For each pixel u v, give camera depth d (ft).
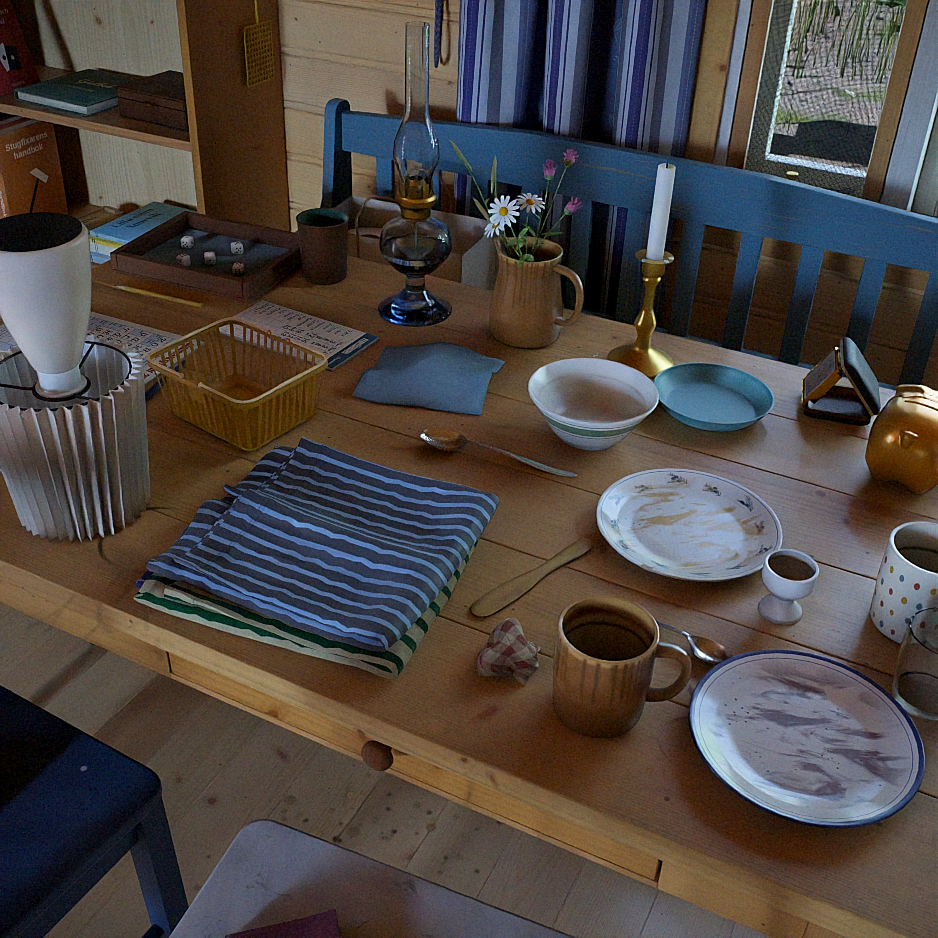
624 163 5.811
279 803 5.640
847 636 3.288
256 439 4.054
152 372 4.443
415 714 2.967
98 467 3.420
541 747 2.886
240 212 7.267
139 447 3.529
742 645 3.240
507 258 4.550
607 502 3.728
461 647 3.191
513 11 5.981
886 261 5.440
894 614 3.211
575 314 4.619
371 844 5.453
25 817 3.739
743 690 3.046
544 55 6.331
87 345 3.615
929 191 6.135
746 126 6.058
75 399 3.392
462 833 5.528
